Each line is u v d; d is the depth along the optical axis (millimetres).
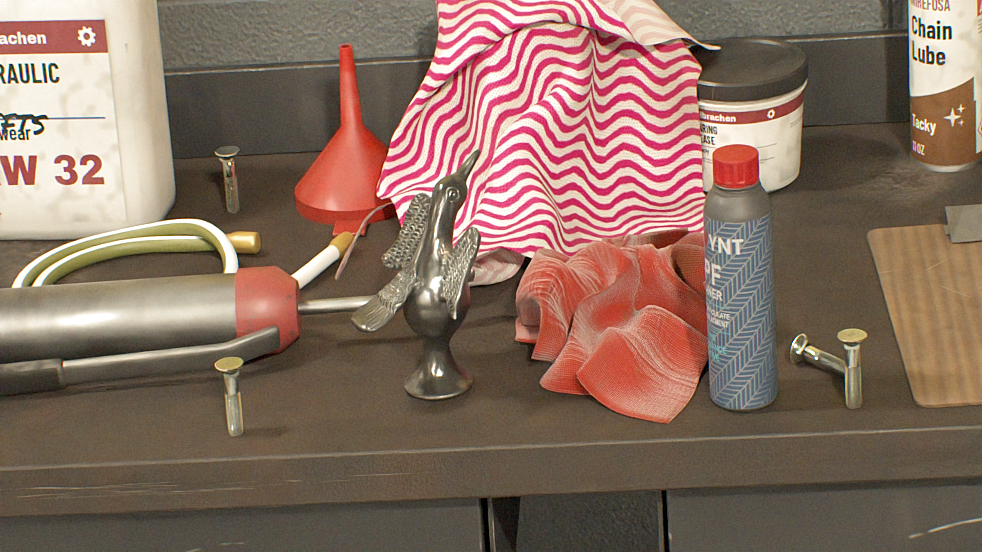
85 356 2296
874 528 2175
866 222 2454
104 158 2508
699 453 2129
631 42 2518
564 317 2253
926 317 2270
